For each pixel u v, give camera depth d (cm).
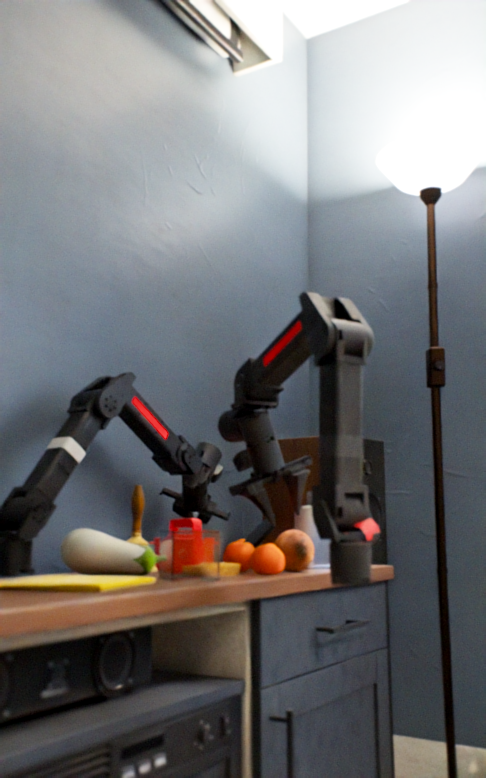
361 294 258.4
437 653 232.3
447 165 224.5
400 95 260.1
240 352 228.7
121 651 114.3
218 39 214.2
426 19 258.8
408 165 226.6
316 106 275.8
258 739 127.2
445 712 212.1
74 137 176.5
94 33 185.1
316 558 158.5
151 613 103.9
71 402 159.9
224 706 123.0
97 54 185.4
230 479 219.3
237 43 224.0
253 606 130.5
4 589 109.6
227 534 216.0
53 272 167.6
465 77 249.6
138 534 151.8
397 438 246.1
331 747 148.8
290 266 259.0
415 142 222.5
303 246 268.1
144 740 106.4
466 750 224.0
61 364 167.4
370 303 256.3
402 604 239.2
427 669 233.2
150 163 199.2
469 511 232.4
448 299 243.4
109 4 190.6
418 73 257.9
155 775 108.2
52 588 106.7
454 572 232.5
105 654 111.5
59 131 172.7
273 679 131.5
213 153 224.4
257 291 239.6
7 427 153.9
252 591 125.2
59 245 169.7
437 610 233.7
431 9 258.4
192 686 123.1
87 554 134.3
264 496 143.1
